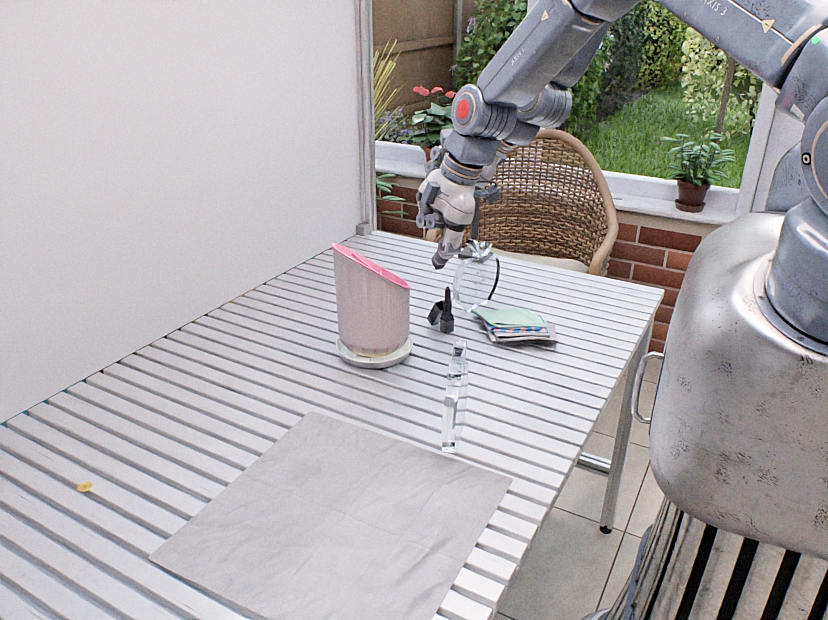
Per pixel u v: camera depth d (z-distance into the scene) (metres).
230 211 1.314
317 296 1.398
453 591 0.725
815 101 0.510
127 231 1.110
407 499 0.851
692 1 0.599
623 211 2.419
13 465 0.902
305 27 1.382
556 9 0.755
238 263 1.369
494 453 0.938
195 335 1.252
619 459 1.642
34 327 1.000
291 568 0.747
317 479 0.884
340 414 1.031
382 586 0.728
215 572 0.741
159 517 0.818
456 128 0.916
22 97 0.905
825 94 0.499
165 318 1.229
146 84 1.076
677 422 0.684
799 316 0.570
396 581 0.734
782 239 0.572
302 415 1.023
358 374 1.127
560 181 2.359
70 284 1.038
